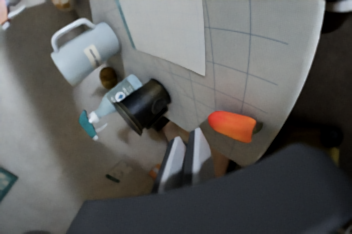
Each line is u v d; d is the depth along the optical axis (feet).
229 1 0.350
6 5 0.369
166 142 4.598
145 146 4.107
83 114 1.247
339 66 1.373
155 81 1.154
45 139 1.967
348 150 1.723
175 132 3.033
